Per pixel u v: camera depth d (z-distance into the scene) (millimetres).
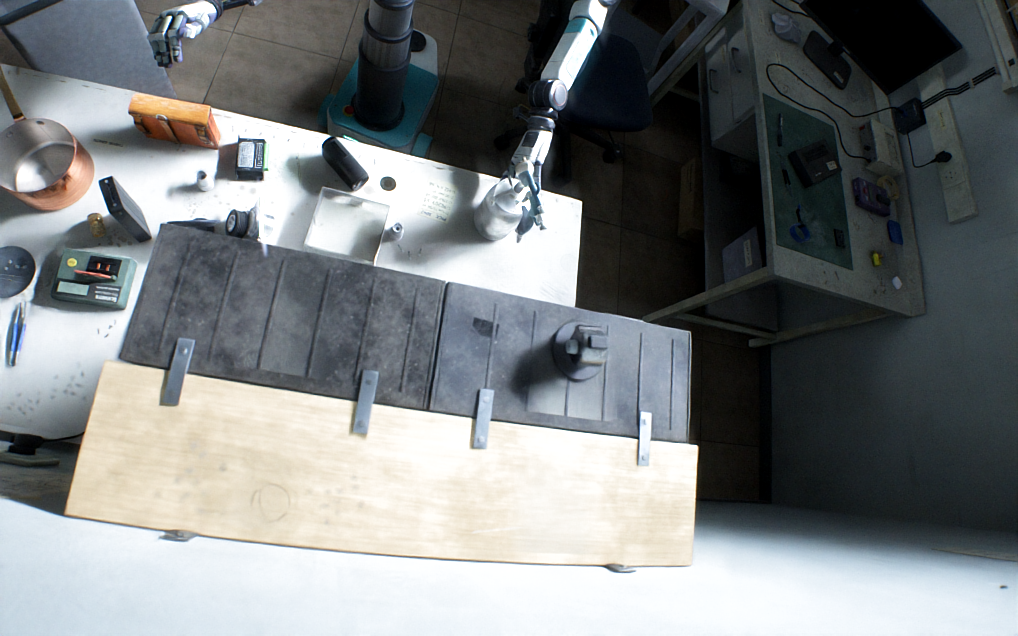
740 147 1862
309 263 528
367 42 1369
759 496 2116
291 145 1070
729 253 2061
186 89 1751
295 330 507
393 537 489
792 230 1452
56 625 209
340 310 527
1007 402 1271
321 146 1031
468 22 2238
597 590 444
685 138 2494
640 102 1837
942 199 1565
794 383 2078
